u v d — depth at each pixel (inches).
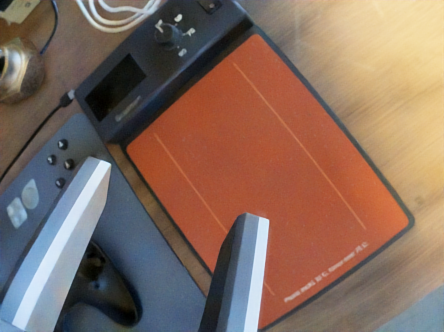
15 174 17.20
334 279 12.75
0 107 17.58
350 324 12.94
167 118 14.43
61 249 3.57
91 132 15.72
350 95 12.97
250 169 13.57
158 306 14.90
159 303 14.88
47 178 16.43
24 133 17.02
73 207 3.99
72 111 16.16
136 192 15.24
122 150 15.06
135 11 14.90
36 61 15.20
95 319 15.79
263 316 13.44
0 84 14.54
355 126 12.94
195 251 14.23
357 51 12.87
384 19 12.56
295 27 13.48
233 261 4.23
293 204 13.16
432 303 38.47
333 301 13.13
